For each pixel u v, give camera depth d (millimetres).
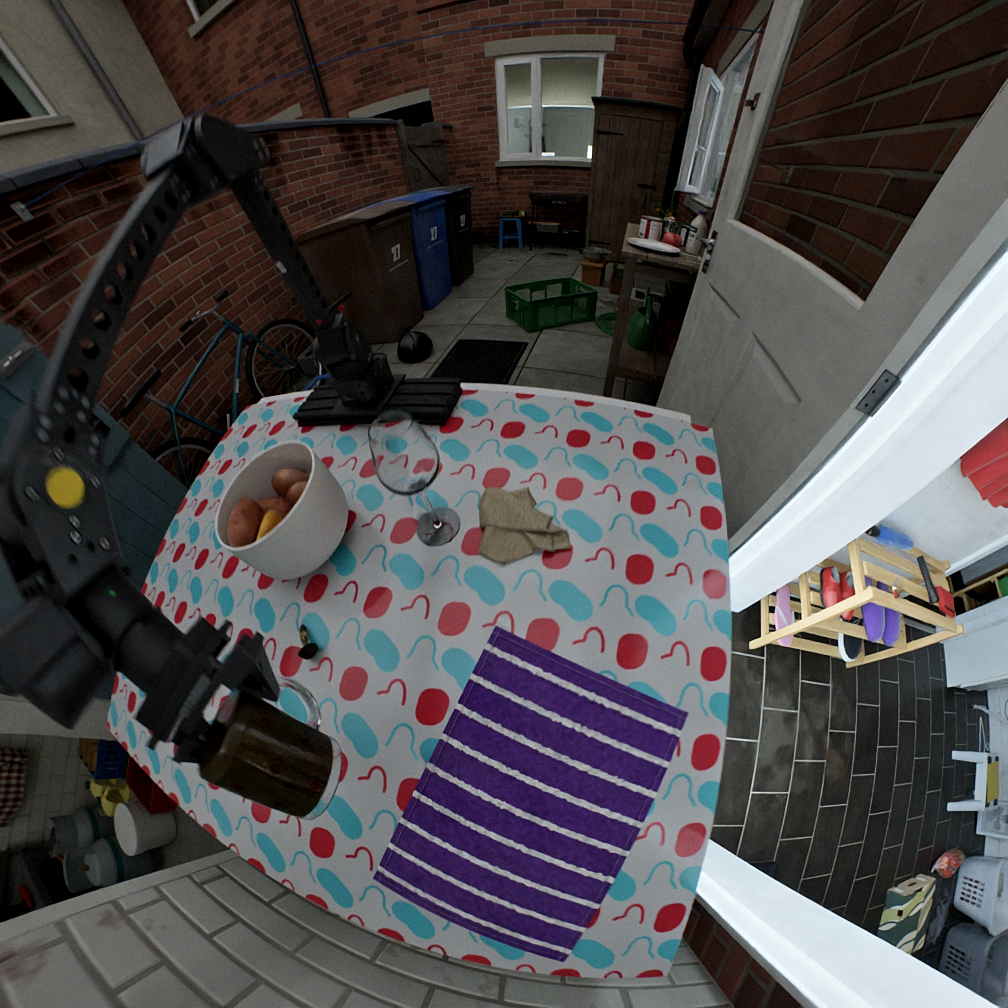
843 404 358
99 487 87
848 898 702
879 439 367
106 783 657
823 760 976
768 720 1056
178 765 359
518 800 379
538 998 296
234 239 771
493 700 427
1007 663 632
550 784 387
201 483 601
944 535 572
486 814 372
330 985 212
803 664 1128
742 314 583
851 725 1016
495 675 439
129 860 525
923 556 649
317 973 223
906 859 707
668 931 300
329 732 408
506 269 2573
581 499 544
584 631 464
